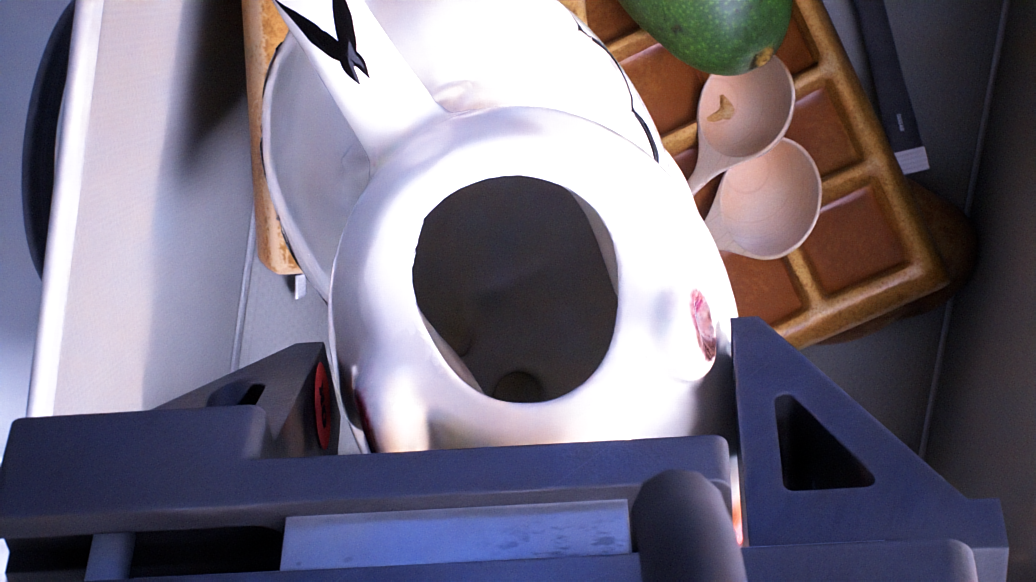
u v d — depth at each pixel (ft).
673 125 2.389
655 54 2.410
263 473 0.818
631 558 0.772
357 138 1.021
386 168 0.992
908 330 2.536
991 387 2.219
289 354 0.978
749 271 2.340
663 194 0.980
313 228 1.094
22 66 2.557
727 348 0.994
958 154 2.503
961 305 2.469
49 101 1.853
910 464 0.899
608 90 1.132
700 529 0.369
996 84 2.473
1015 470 2.040
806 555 0.765
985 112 2.509
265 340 2.577
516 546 0.791
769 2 2.232
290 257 1.920
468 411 0.921
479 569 0.775
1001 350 2.198
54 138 1.894
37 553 0.844
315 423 0.959
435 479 0.808
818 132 2.354
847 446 0.911
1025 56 2.324
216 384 0.942
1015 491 2.025
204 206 2.232
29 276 2.595
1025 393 2.051
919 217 2.310
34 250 1.834
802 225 2.271
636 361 0.922
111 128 1.756
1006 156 2.341
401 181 0.967
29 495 0.822
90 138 1.690
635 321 0.925
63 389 1.735
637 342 0.922
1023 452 2.018
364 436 1.000
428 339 0.941
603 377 0.918
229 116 2.294
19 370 2.612
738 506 1.020
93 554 0.818
